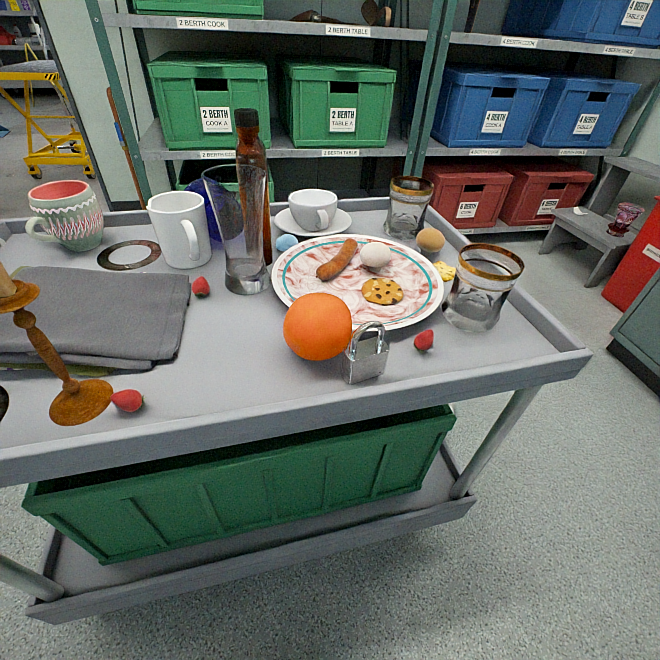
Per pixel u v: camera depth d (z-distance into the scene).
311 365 0.411
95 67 1.575
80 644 0.667
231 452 0.759
